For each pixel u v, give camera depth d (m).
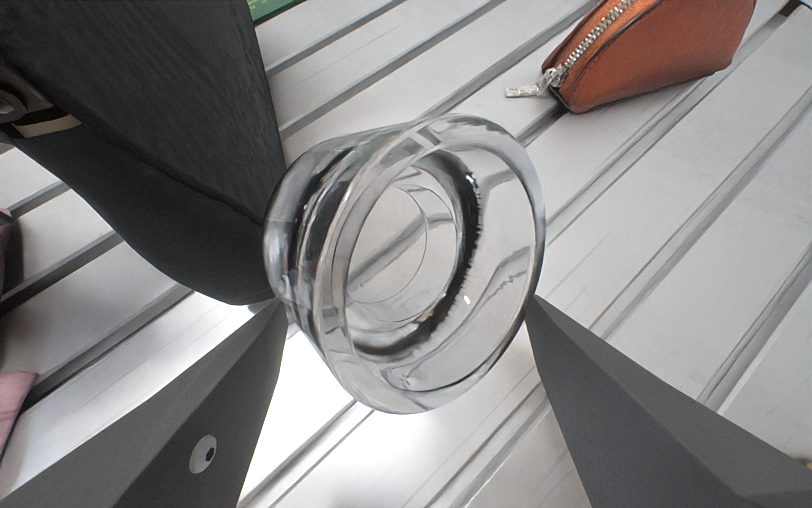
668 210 0.183
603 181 0.205
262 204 0.116
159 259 0.096
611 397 0.066
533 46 0.244
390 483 0.136
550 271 0.170
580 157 0.197
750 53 0.231
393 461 0.139
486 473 0.139
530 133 0.219
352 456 0.139
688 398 0.061
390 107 0.212
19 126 0.061
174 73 0.095
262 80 0.188
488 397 0.148
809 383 0.150
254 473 0.137
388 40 0.236
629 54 0.183
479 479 0.140
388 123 0.207
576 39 0.194
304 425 0.144
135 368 0.153
